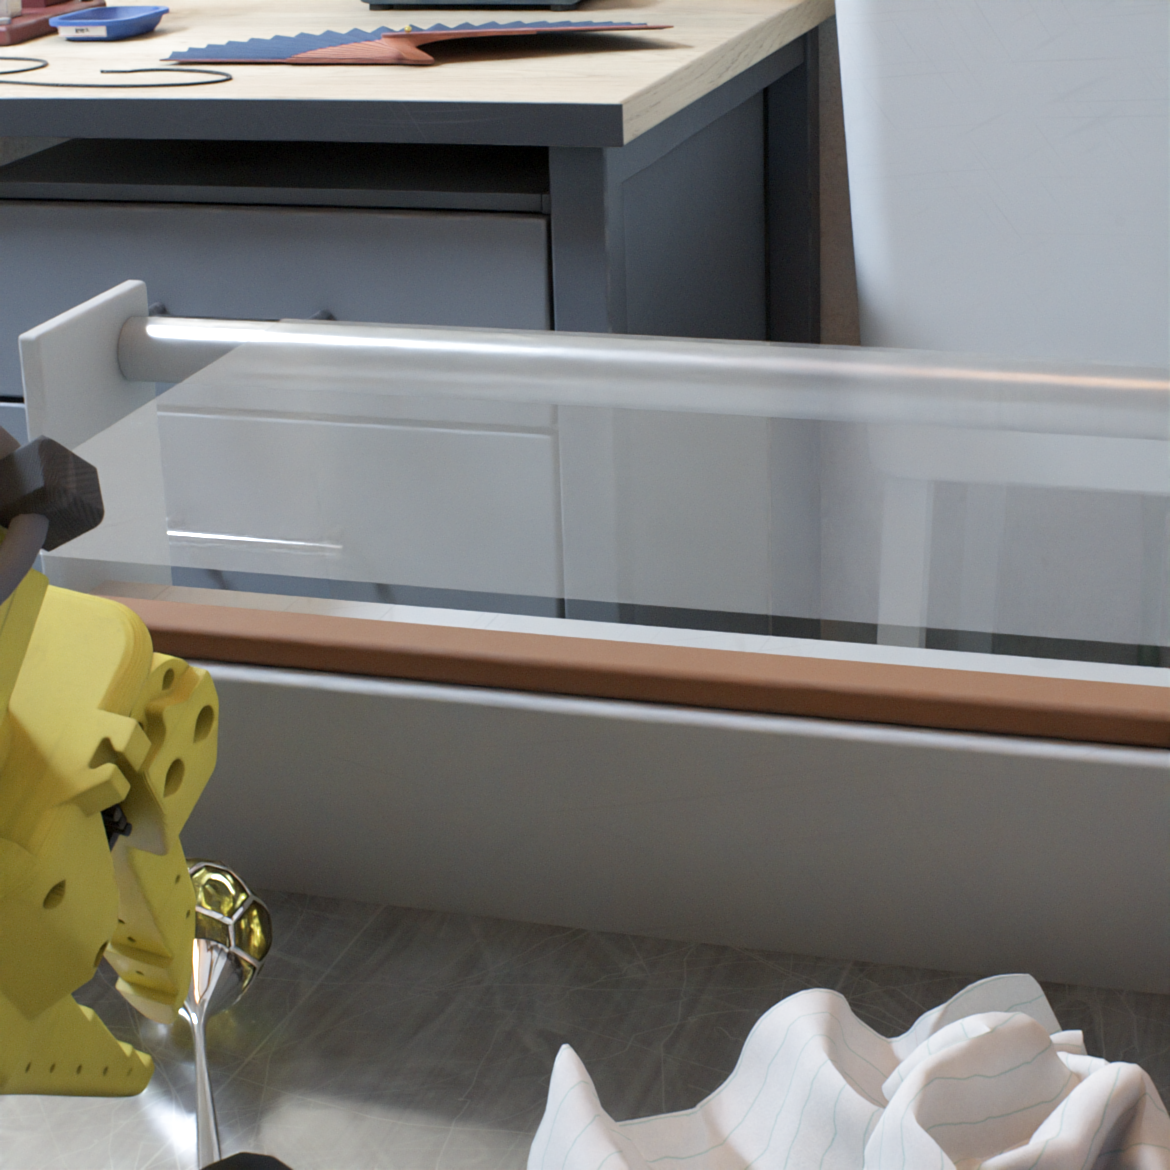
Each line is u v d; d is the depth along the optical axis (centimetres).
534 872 53.4
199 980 48.0
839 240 229.6
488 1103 46.9
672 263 193.3
